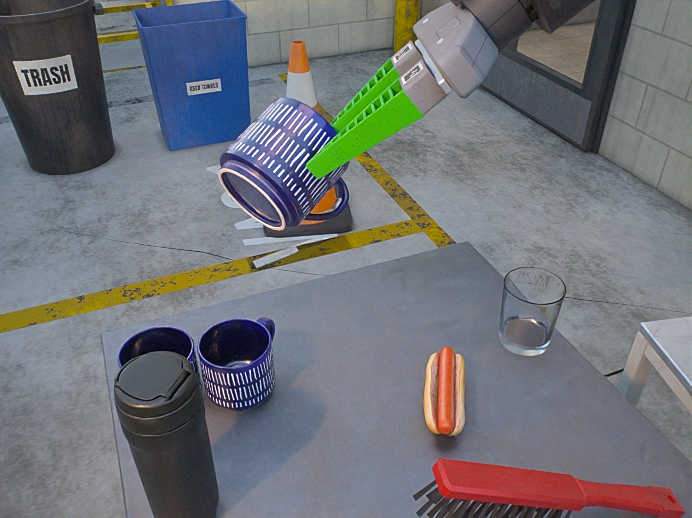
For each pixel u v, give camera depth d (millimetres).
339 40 4212
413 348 861
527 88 3345
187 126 3059
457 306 933
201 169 2946
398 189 2783
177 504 608
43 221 2586
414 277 990
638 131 2791
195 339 878
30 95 2654
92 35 2715
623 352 1956
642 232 2498
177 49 2830
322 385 808
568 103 3080
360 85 3808
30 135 2792
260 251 2406
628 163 2888
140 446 555
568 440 736
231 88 3033
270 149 503
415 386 805
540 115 3297
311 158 507
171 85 2914
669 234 2485
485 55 436
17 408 1787
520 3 442
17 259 2371
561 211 2629
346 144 487
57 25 2534
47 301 2170
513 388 802
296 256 2378
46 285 2242
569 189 2777
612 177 2863
